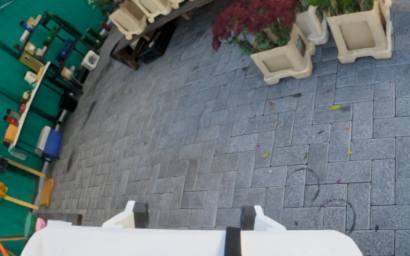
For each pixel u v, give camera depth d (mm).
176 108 1861
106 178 1911
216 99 1761
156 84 2056
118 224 134
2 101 1661
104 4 1447
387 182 1330
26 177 2209
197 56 1992
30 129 2228
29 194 2265
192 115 1780
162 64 2135
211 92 1796
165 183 1671
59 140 2509
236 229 161
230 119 1668
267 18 1175
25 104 1906
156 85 2052
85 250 97
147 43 2410
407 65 1488
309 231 188
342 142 1437
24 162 2175
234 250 135
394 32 1585
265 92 1660
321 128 1489
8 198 1845
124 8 1580
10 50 1585
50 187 2293
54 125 2682
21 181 2121
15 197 2019
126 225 143
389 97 1453
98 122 2250
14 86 1822
